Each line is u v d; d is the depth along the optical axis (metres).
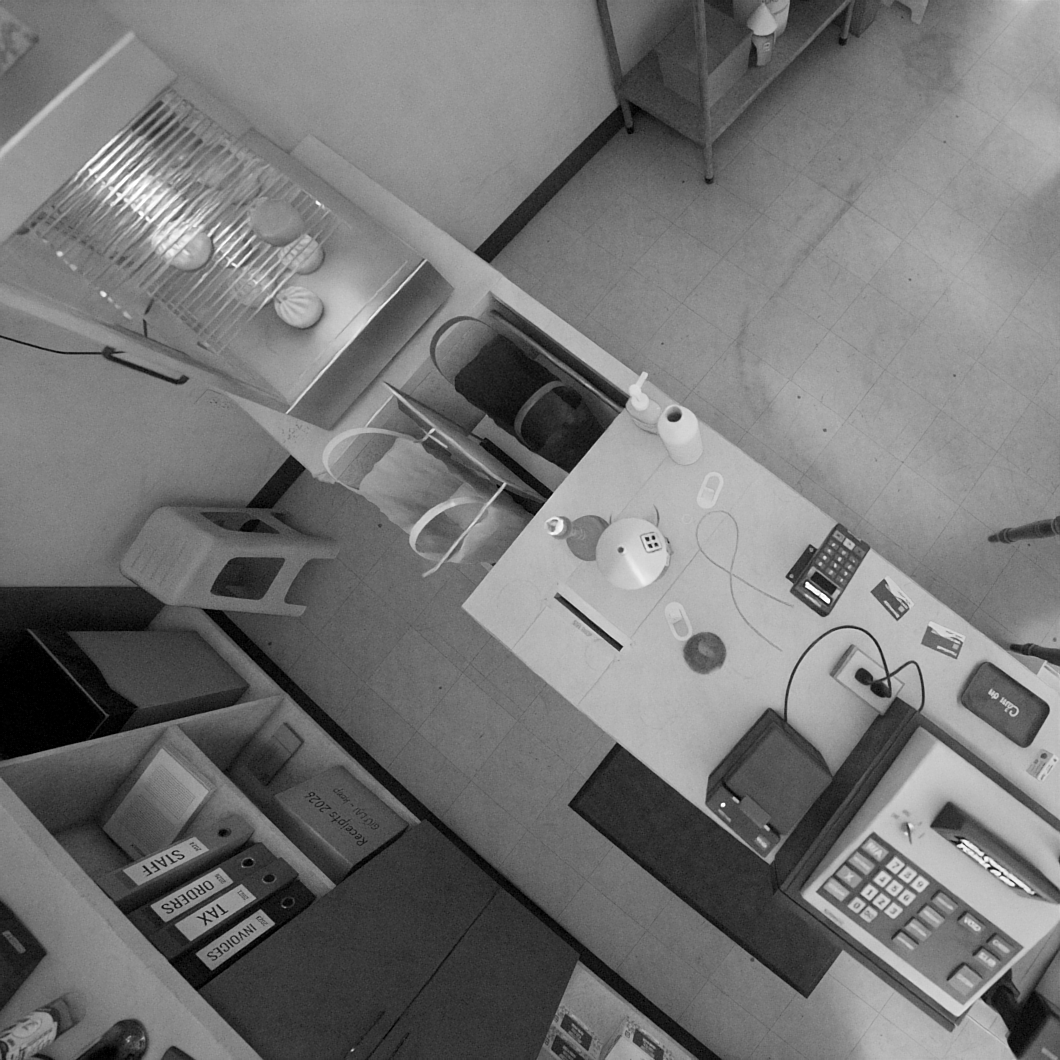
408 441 1.018
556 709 1.779
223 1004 0.884
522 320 1.155
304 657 1.799
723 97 1.909
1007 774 0.904
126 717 1.268
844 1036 1.619
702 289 2.020
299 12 1.072
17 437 1.119
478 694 1.784
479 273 1.049
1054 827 0.790
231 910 1.061
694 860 1.694
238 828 1.222
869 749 0.844
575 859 1.703
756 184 2.096
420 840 1.531
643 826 1.710
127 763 1.237
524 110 1.709
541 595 0.950
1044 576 1.854
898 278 2.032
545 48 1.617
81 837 1.198
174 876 1.056
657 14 1.886
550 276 2.028
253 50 1.051
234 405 1.519
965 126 2.149
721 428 1.933
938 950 0.726
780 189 2.093
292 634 1.811
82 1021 0.828
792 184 2.097
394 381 1.013
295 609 1.786
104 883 0.945
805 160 2.116
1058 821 0.791
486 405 1.140
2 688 1.265
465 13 1.353
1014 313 2.012
